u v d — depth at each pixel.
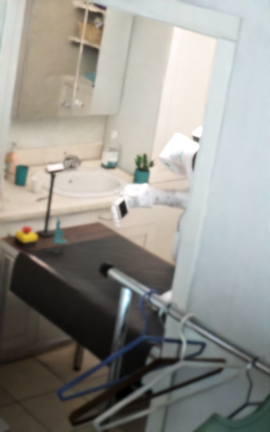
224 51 1.812
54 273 3.147
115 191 3.311
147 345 2.744
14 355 3.559
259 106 1.757
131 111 4.488
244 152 1.784
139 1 2.007
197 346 1.874
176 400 1.506
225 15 1.811
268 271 1.731
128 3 2.035
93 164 4.538
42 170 4.223
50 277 3.132
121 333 1.601
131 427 3.475
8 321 3.734
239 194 1.792
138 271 3.332
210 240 1.850
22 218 3.642
